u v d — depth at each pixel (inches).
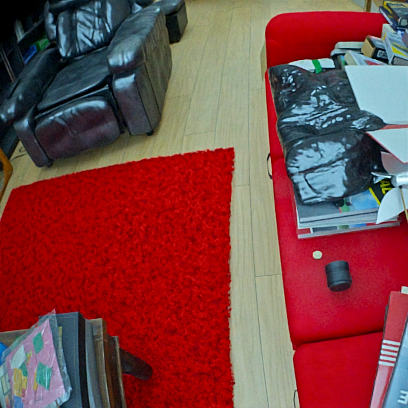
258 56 90.09
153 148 68.31
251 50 92.39
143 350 44.62
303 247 36.79
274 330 48.59
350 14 53.57
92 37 59.13
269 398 43.04
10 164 63.81
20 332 27.73
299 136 34.90
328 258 36.08
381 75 37.96
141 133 66.45
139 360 39.49
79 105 52.56
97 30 58.72
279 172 42.79
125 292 48.77
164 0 91.09
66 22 52.54
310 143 34.12
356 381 29.35
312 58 57.90
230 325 48.61
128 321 46.38
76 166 65.68
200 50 93.59
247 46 94.04
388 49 46.67
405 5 48.67
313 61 52.87
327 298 33.71
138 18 55.15
